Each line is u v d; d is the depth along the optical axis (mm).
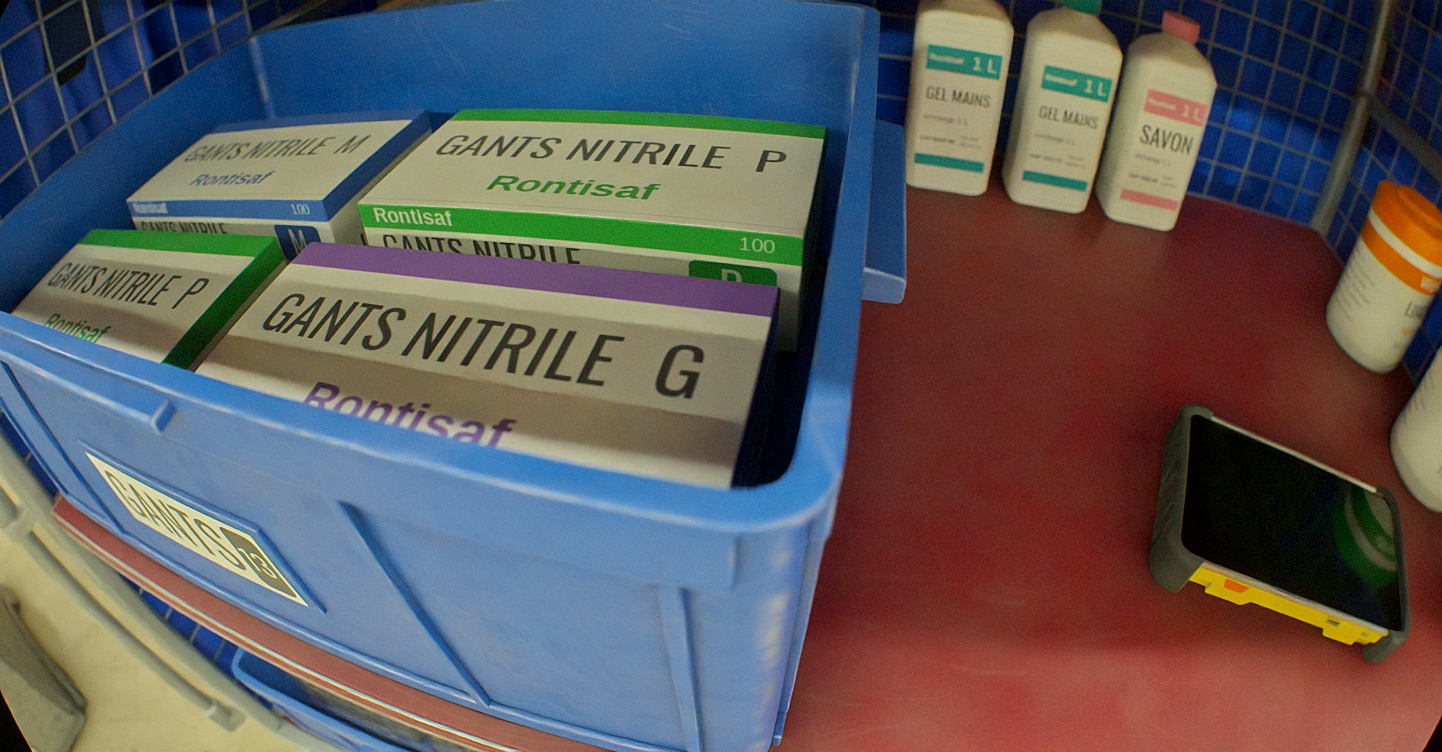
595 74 499
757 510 142
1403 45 473
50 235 332
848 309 189
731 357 256
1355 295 480
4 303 293
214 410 163
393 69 520
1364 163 597
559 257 348
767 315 273
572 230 335
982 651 333
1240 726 274
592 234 334
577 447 225
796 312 341
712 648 191
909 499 410
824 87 474
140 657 490
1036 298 554
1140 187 621
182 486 227
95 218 378
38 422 258
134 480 240
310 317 276
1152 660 316
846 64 458
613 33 474
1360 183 597
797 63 466
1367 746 235
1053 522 392
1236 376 483
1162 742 278
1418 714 234
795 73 471
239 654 580
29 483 344
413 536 187
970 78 595
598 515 146
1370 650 271
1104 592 353
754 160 369
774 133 394
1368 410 445
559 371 251
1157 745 278
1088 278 577
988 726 301
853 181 241
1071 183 638
